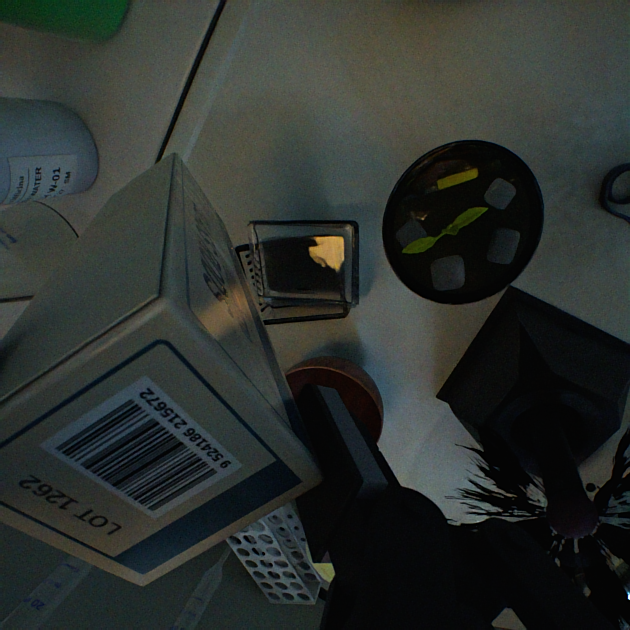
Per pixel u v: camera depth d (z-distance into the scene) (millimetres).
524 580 61
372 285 367
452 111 282
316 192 334
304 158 322
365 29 268
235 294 107
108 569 75
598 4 234
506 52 257
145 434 60
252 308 125
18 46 324
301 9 270
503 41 254
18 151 289
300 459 72
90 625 450
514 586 61
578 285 324
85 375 52
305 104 301
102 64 318
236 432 64
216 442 64
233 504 74
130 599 490
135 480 64
